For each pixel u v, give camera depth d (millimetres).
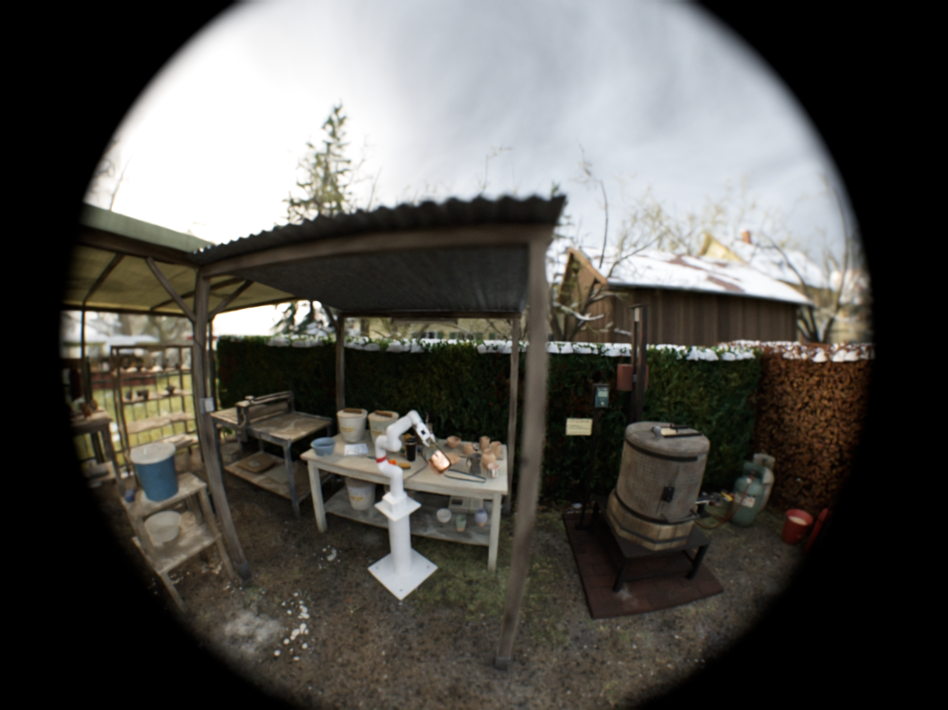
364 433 2055
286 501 1925
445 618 1041
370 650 776
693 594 875
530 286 713
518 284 1383
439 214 713
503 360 2257
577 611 1033
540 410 708
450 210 685
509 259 1031
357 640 821
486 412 2285
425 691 588
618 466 2077
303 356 2689
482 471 1610
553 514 2042
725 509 1594
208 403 988
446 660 772
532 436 712
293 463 2331
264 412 2021
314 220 703
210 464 977
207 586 789
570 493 2364
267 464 2140
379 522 1637
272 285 1444
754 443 1838
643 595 1005
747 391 1861
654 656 602
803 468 1187
